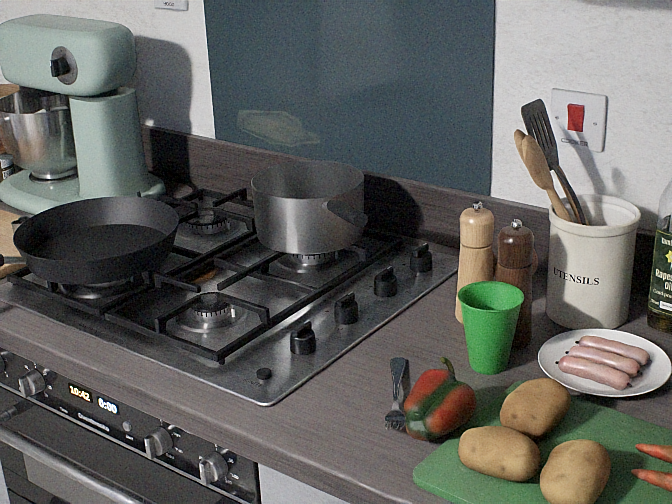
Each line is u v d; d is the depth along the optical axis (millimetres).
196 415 1220
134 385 1285
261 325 1367
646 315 1404
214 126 1899
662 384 1203
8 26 1795
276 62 1746
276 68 1751
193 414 1223
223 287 1445
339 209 1388
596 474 997
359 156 1709
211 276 1564
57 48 1715
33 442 1449
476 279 1366
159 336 1358
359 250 1544
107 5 1971
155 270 1593
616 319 1364
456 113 1558
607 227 1296
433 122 1591
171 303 1483
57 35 1712
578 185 1481
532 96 1474
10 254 1645
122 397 1307
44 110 1893
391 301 1462
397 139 1646
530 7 1424
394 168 1672
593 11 1369
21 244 1531
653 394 1216
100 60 1687
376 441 1151
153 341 1378
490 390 1241
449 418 1107
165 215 1612
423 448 1134
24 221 1736
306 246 1515
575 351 1271
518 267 1284
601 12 1362
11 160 2011
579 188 1482
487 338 1241
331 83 1688
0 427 1487
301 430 1177
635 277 1457
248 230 1730
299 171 1646
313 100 1726
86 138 1769
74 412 1436
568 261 1338
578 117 1427
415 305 1460
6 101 1933
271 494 1220
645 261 1438
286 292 1502
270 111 1797
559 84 1440
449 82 1545
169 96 1956
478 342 1250
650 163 1399
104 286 1536
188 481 1319
